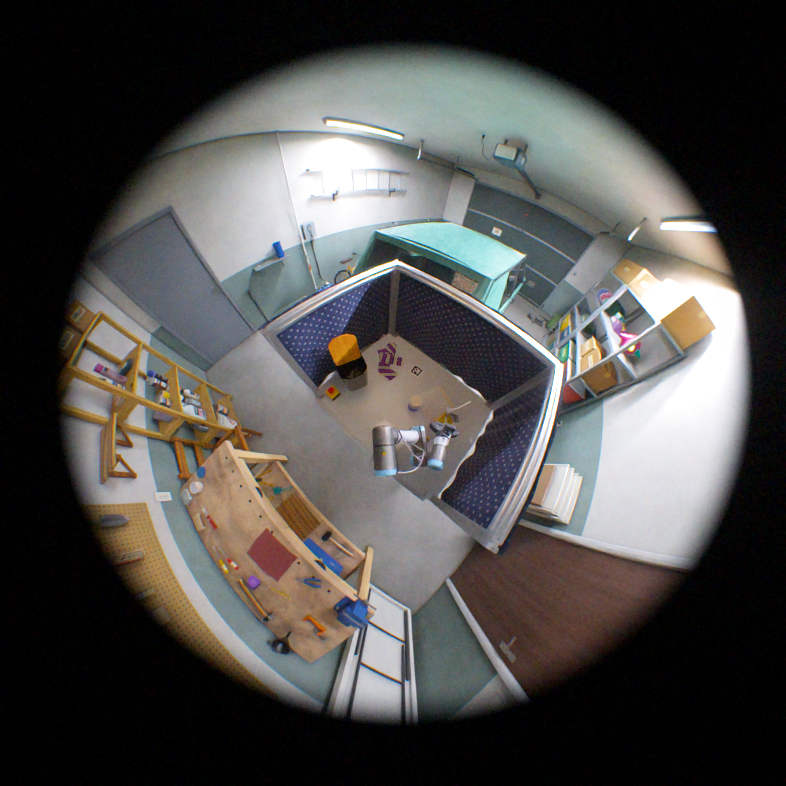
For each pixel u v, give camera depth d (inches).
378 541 50.45
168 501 16.96
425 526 54.94
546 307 139.49
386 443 20.56
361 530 51.89
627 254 54.36
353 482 60.71
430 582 43.00
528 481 14.00
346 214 80.70
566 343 80.05
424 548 50.39
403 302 40.53
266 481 47.55
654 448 17.87
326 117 20.49
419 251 44.05
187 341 54.47
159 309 34.76
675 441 13.26
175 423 27.89
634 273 34.02
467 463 33.52
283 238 65.72
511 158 26.88
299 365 31.54
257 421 65.82
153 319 33.99
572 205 63.18
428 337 44.30
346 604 18.68
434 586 42.10
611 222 45.08
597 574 12.53
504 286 50.32
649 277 24.78
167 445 25.88
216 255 44.88
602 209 38.26
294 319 21.87
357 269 58.92
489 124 18.87
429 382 45.40
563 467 37.47
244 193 35.16
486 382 40.97
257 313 84.15
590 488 29.75
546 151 21.10
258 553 20.96
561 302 124.38
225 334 73.28
